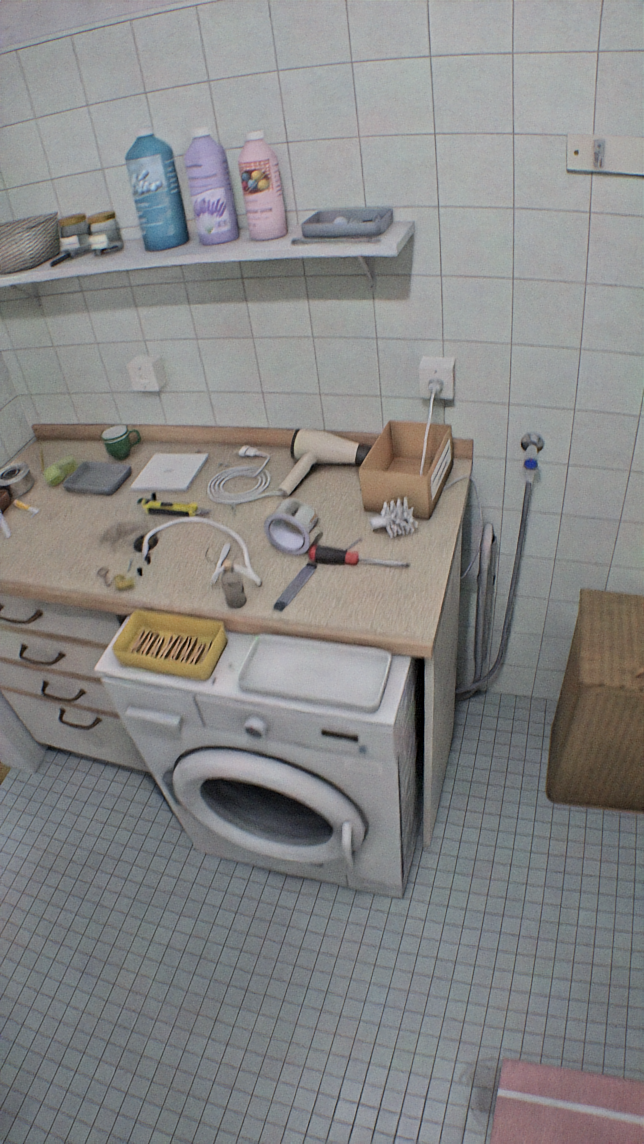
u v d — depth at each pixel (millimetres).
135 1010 1513
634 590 1728
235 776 1319
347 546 1397
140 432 1817
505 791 1898
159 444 1813
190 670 1212
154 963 1609
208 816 1536
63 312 1623
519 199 1163
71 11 1093
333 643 1244
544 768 1937
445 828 1835
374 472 1397
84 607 1398
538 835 1778
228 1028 1468
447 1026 1423
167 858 1847
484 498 1674
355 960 1579
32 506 1660
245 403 1678
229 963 1600
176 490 1619
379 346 1473
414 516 1435
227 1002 1520
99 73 1170
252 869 1802
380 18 993
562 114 1027
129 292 1537
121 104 1210
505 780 1925
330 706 1159
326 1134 1262
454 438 1576
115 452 1742
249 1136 1270
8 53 1173
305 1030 1452
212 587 1347
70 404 1833
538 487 1605
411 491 1394
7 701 1954
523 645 1988
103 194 1369
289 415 1668
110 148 1286
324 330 1482
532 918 1602
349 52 1048
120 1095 1351
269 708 1199
